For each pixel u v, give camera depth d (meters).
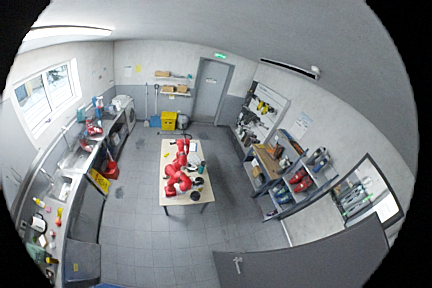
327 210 2.200
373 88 0.178
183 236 1.508
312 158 1.243
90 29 0.408
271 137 2.510
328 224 1.819
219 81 3.301
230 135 3.680
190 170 1.631
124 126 2.562
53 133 0.735
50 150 0.676
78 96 1.243
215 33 0.940
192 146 2.074
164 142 1.990
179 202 1.290
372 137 0.541
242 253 0.713
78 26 0.266
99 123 1.634
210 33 0.984
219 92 3.556
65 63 0.713
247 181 2.657
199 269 1.132
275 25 0.356
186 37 1.516
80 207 0.806
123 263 0.873
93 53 1.194
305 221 1.943
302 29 0.262
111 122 1.858
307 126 1.611
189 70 2.720
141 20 0.582
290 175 1.703
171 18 0.587
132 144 2.670
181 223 1.670
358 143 0.748
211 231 1.665
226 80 3.279
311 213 2.125
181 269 1.082
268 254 0.470
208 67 2.951
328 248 0.187
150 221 1.547
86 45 0.920
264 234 1.709
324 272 0.137
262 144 2.488
